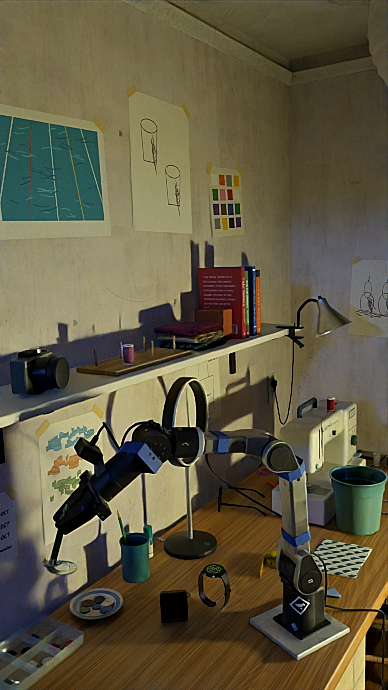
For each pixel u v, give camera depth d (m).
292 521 1.224
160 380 1.728
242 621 1.323
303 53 2.251
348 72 2.203
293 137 2.364
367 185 2.236
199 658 1.208
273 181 2.273
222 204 1.961
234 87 1.988
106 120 1.475
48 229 1.330
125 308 1.577
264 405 2.317
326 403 2.045
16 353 1.279
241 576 1.506
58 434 1.396
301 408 1.885
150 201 1.637
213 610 1.368
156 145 1.648
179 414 1.821
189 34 1.747
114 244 1.526
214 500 1.969
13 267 1.260
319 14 1.879
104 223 1.486
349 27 2.000
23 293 1.286
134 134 1.567
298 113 2.338
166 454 1.086
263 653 1.216
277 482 2.102
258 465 2.302
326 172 2.313
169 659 1.208
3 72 1.211
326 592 1.337
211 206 1.904
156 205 1.660
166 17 1.638
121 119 1.521
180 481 1.847
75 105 1.384
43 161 1.311
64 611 1.384
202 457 1.949
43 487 1.365
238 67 2.003
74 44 1.370
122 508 1.614
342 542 1.660
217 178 1.928
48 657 1.216
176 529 1.773
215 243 1.942
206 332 1.633
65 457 1.420
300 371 2.499
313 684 1.125
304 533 1.233
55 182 1.343
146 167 1.616
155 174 1.650
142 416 1.665
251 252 2.155
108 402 1.541
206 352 1.569
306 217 2.384
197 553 1.602
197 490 1.934
